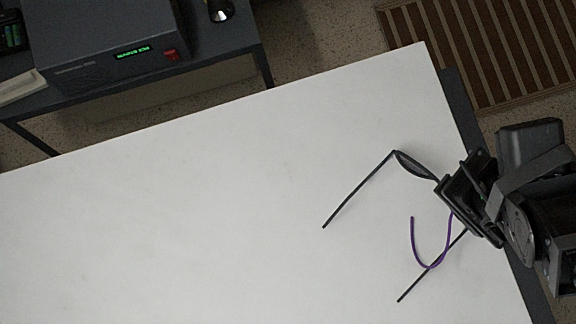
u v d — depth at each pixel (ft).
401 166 2.959
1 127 6.133
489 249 2.876
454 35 6.293
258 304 2.829
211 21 4.553
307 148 2.979
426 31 6.303
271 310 2.823
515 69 6.215
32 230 2.903
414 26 6.315
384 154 2.971
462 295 2.834
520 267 2.868
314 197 2.930
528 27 6.307
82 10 4.104
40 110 4.451
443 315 2.816
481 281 2.846
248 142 2.986
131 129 6.124
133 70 4.356
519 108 6.152
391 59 3.070
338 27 6.337
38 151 6.081
